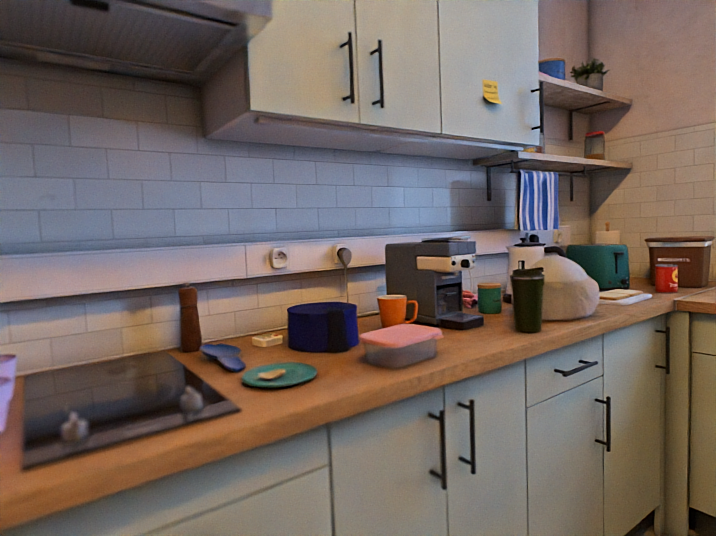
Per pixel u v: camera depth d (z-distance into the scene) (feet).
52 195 3.522
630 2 7.386
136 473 2.042
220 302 4.315
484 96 4.764
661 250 6.405
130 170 3.830
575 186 7.826
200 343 3.948
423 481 3.227
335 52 3.712
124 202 3.813
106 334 3.770
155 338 3.992
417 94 4.244
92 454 2.098
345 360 3.447
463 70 4.589
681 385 5.433
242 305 4.442
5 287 3.244
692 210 6.900
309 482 2.682
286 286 4.710
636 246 7.576
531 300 3.985
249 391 2.854
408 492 3.147
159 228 3.979
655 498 5.517
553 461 4.187
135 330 3.896
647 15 7.205
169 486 2.223
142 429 2.303
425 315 4.531
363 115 3.896
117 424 2.380
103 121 3.703
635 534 5.710
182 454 2.156
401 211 5.576
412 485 3.166
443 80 4.432
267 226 4.564
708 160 6.691
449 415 3.358
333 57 3.703
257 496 2.494
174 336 4.084
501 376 3.698
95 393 2.884
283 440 2.574
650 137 7.282
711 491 5.326
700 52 6.689
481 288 5.031
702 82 6.698
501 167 6.626
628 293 5.513
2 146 3.336
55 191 3.532
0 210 3.342
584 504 4.540
